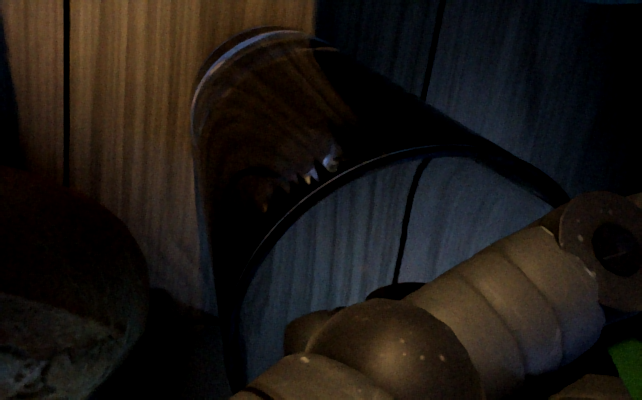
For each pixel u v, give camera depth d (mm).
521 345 79
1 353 248
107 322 265
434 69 322
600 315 84
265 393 71
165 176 318
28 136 299
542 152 351
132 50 293
